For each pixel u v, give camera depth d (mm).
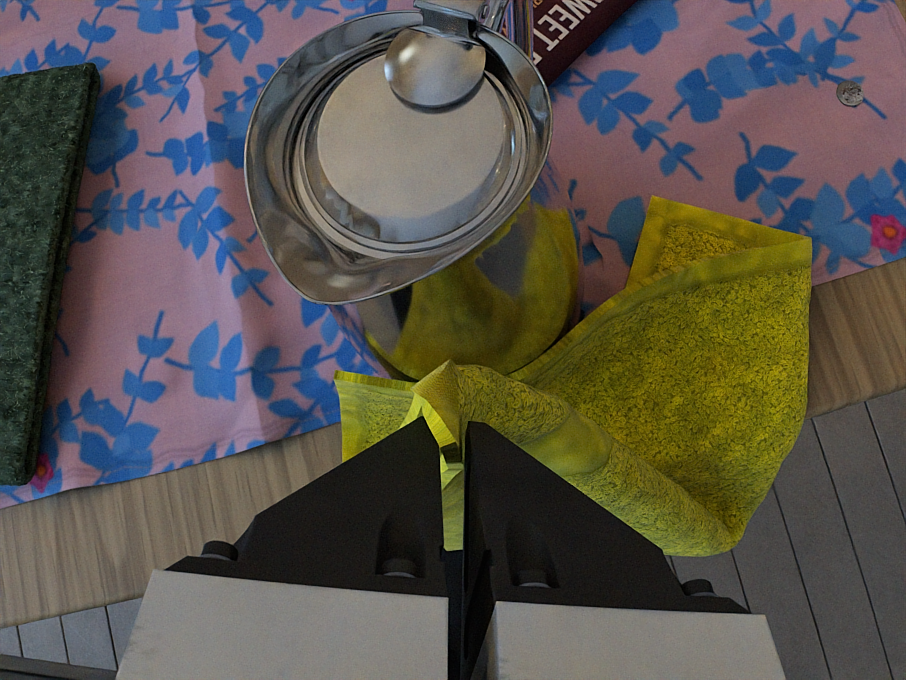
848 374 314
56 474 345
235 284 348
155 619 90
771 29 351
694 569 1012
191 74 383
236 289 348
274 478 337
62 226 369
